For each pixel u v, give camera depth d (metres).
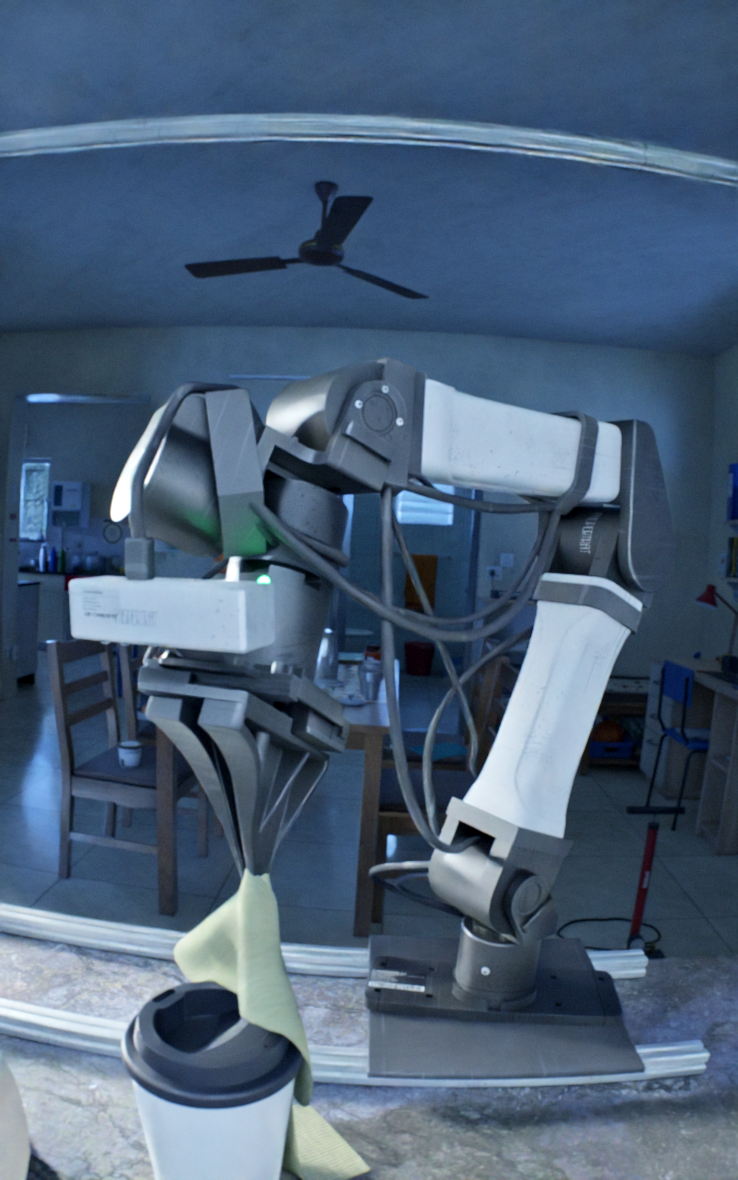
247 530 0.352
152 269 3.765
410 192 2.780
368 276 2.943
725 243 2.871
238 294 4.191
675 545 0.526
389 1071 0.434
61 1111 0.388
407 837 3.196
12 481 5.113
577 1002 0.503
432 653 7.493
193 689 0.321
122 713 5.117
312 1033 0.510
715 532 4.644
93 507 7.954
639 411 4.729
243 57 1.878
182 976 0.575
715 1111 0.404
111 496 7.933
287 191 2.820
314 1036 0.506
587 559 0.528
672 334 4.293
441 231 3.154
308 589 0.366
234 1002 0.360
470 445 0.431
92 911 2.290
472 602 4.998
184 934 0.612
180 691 0.323
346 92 2.068
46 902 2.303
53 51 1.789
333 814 3.442
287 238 3.328
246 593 0.273
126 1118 0.392
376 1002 0.506
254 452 0.342
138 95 2.069
